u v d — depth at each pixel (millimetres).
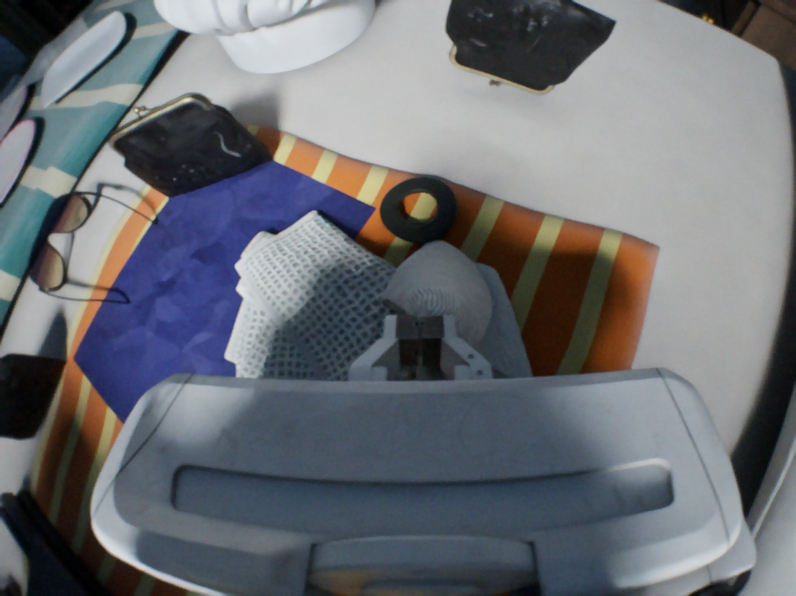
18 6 1143
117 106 388
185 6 258
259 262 273
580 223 276
